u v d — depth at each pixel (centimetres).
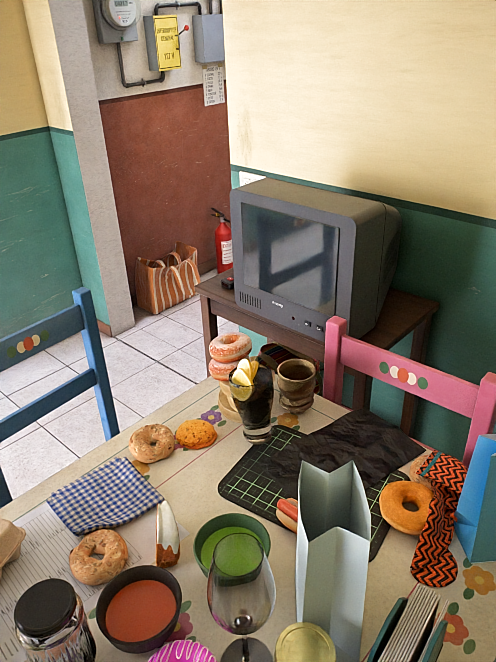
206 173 329.7
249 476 101.2
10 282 260.2
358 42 134.9
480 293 139.8
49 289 276.9
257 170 174.3
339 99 144.7
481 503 84.1
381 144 141.7
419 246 146.2
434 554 85.2
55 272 276.3
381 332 135.6
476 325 144.2
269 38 151.7
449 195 134.9
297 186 130.6
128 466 103.2
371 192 149.5
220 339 114.9
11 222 251.0
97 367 141.5
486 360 146.4
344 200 120.6
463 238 137.0
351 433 110.0
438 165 133.8
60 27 219.0
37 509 96.6
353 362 116.8
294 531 88.5
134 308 318.4
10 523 85.7
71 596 67.3
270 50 153.0
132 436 108.4
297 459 103.9
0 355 119.6
